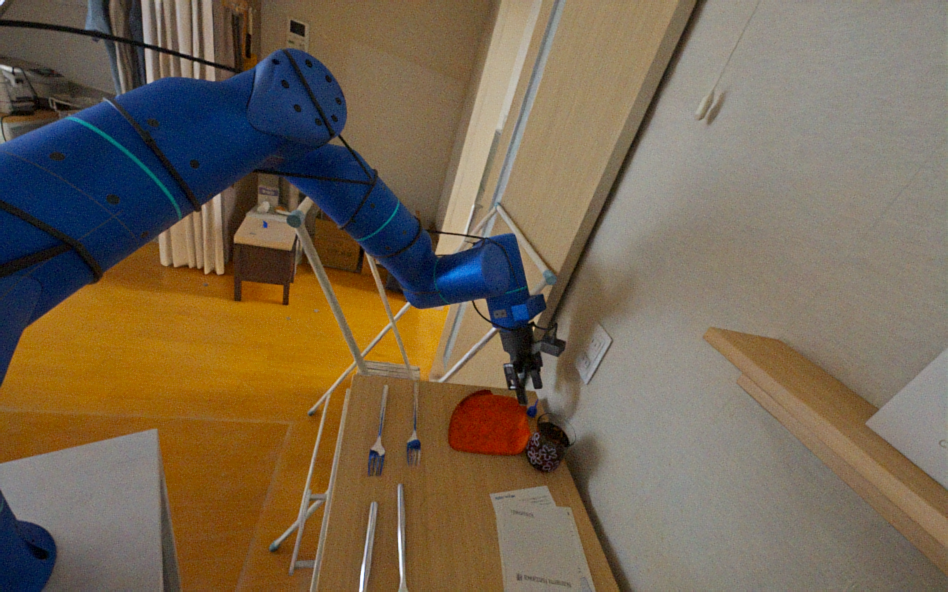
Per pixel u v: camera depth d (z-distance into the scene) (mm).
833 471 349
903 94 358
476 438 718
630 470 609
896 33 371
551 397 883
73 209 272
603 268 772
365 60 2493
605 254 773
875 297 353
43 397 1340
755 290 463
